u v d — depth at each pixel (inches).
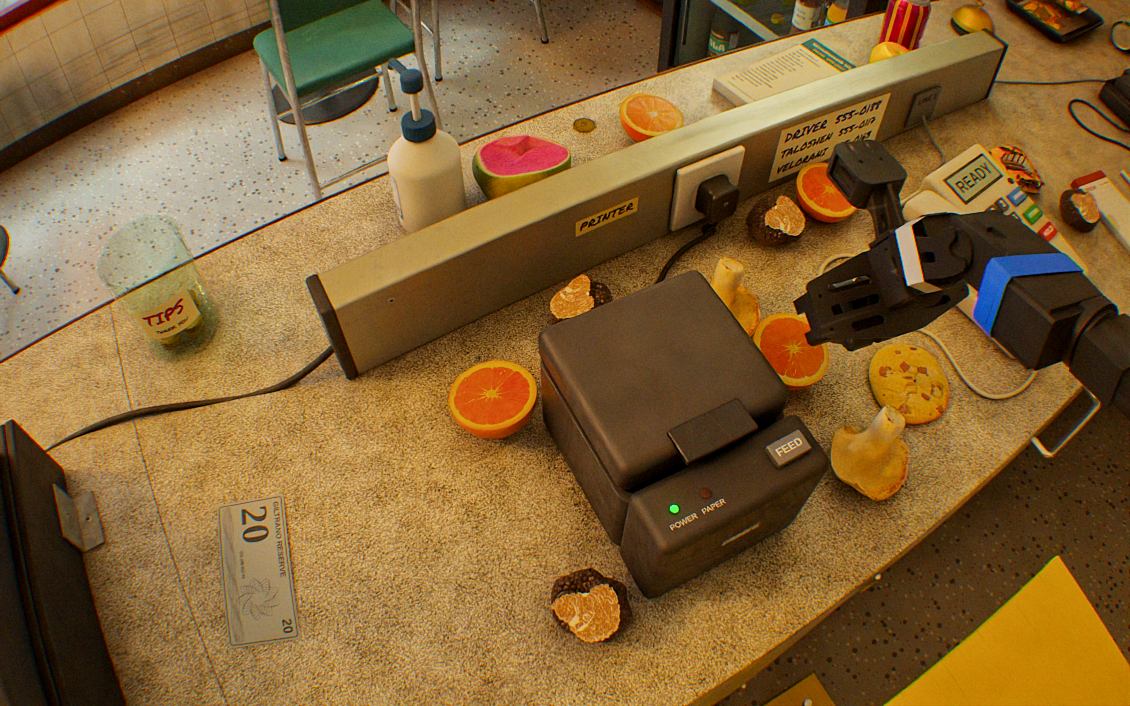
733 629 22.64
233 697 20.95
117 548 23.66
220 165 90.51
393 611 22.98
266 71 78.54
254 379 27.93
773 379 21.73
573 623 21.37
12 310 77.27
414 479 25.69
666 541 19.46
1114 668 21.31
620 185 28.04
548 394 24.28
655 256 31.41
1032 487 64.61
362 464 25.98
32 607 18.14
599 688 21.63
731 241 31.94
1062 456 66.41
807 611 22.89
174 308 26.12
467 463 26.06
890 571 60.67
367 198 33.44
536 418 27.09
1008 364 28.34
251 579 23.30
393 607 23.05
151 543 23.88
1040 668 21.79
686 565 21.31
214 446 26.23
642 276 30.80
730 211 30.55
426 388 27.78
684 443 20.44
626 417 21.04
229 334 29.15
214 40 101.38
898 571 60.62
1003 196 31.21
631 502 20.33
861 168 19.98
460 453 26.28
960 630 57.00
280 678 21.47
